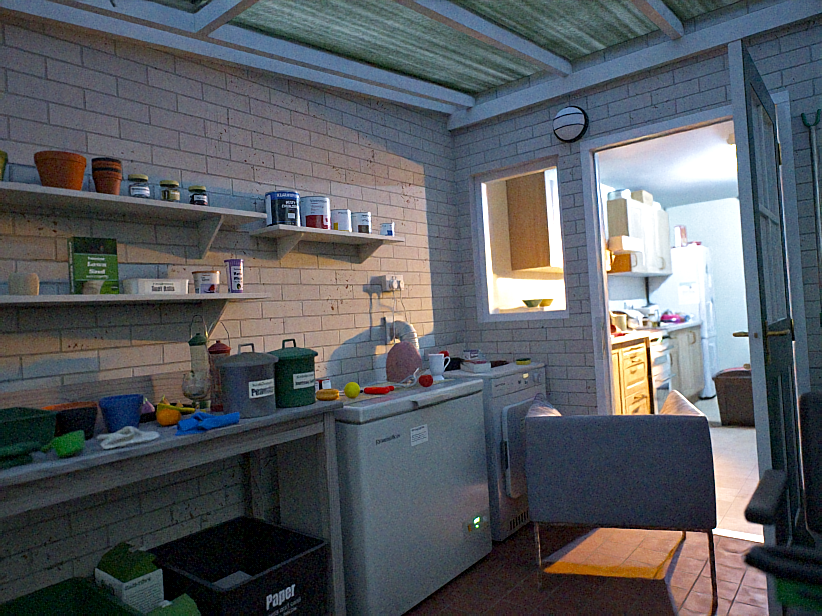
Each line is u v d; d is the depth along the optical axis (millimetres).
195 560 2067
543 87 3209
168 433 1602
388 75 2895
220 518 2232
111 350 1948
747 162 1868
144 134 2084
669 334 5335
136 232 2039
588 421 2239
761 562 807
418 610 2224
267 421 1746
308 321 2642
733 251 7051
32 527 1737
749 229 1870
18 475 1233
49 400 1760
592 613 2124
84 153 1917
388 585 2089
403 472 2192
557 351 3248
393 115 3221
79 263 1769
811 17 2437
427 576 2269
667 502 2148
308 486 2219
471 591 2349
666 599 2190
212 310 2179
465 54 2852
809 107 2471
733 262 7055
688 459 2127
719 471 3744
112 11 1826
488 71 3157
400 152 3251
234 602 1647
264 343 2443
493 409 2804
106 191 1843
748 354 6979
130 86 2053
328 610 1977
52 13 1825
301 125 2679
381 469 2096
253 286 2416
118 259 1984
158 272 2094
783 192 2540
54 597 1714
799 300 2513
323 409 1927
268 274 2480
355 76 2707
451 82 3263
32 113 1803
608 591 2278
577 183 3145
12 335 1725
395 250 3165
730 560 2478
